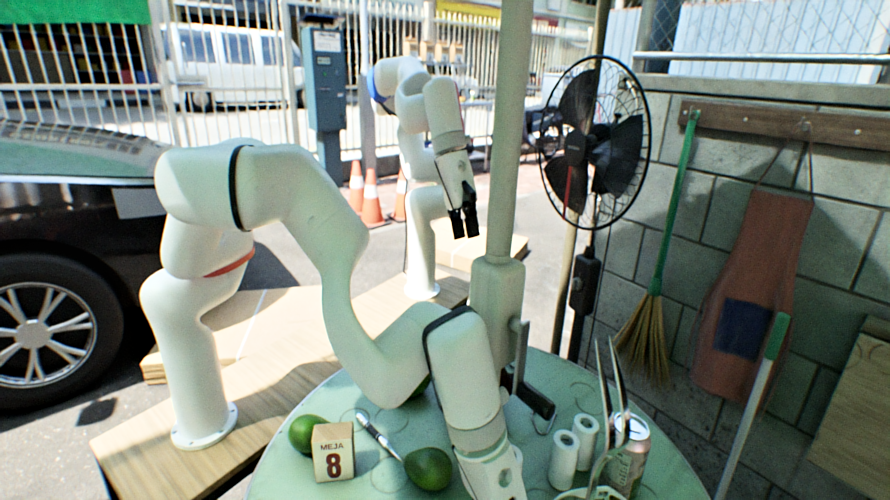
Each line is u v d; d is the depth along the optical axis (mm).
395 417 816
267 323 2304
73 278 1778
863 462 1116
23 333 1732
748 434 1427
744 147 1282
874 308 1119
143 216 1915
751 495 1457
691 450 1600
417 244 1316
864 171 1085
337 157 4996
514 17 453
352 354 471
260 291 2612
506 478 507
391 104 1244
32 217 1648
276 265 3209
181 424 815
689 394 1565
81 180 1746
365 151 5271
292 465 711
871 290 1116
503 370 780
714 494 1561
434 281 1389
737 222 1335
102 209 1796
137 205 1889
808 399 1275
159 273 730
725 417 1477
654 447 777
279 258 3322
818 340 1227
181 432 826
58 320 1838
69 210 1720
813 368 1250
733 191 1328
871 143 1052
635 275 1654
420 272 1346
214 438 830
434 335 469
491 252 551
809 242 1201
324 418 807
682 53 1378
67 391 1878
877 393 1072
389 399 469
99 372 1940
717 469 1535
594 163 1187
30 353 1764
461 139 890
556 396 887
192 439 824
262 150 495
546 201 5047
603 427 815
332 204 523
